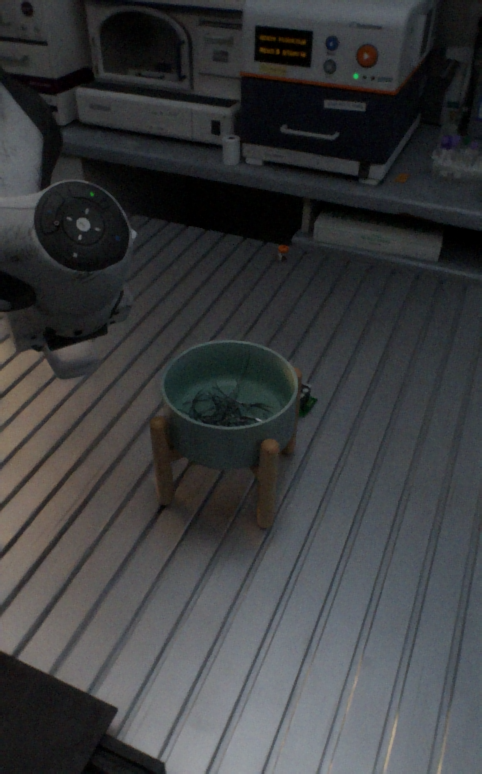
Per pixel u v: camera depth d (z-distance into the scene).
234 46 1.484
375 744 0.612
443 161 1.439
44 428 0.948
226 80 1.551
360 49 1.236
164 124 1.580
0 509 0.840
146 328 1.150
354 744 0.612
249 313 1.191
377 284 1.276
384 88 1.265
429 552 0.799
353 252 1.495
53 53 1.569
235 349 0.837
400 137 1.467
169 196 2.175
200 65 1.545
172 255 1.360
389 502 0.846
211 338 1.131
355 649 0.689
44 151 0.509
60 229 0.449
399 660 0.678
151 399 1.001
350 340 1.128
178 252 1.371
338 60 1.268
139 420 0.964
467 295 1.248
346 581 0.753
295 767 0.596
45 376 1.043
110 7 1.557
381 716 0.633
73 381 1.033
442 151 1.415
